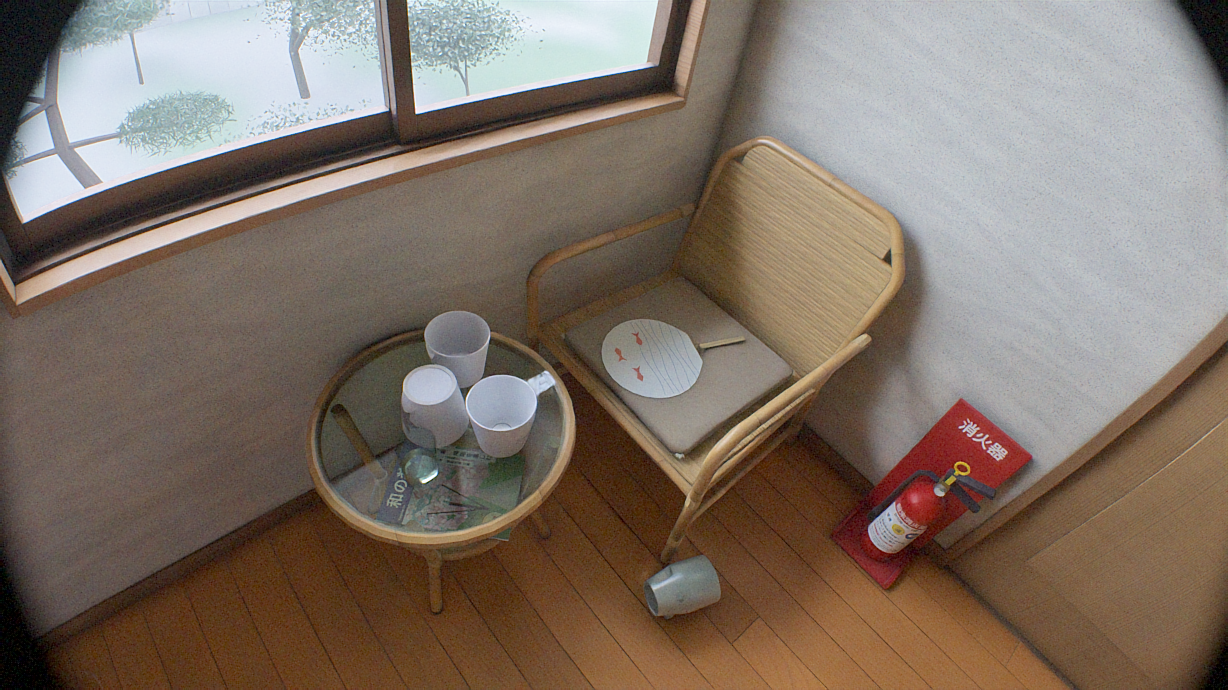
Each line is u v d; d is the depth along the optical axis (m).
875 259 1.225
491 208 1.135
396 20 0.810
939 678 1.323
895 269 1.193
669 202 1.546
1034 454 1.198
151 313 0.792
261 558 1.251
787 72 1.268
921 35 1.019
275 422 1.110
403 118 0.928
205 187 0.806
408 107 0.921
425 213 1.035
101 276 0.687
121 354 0.794
